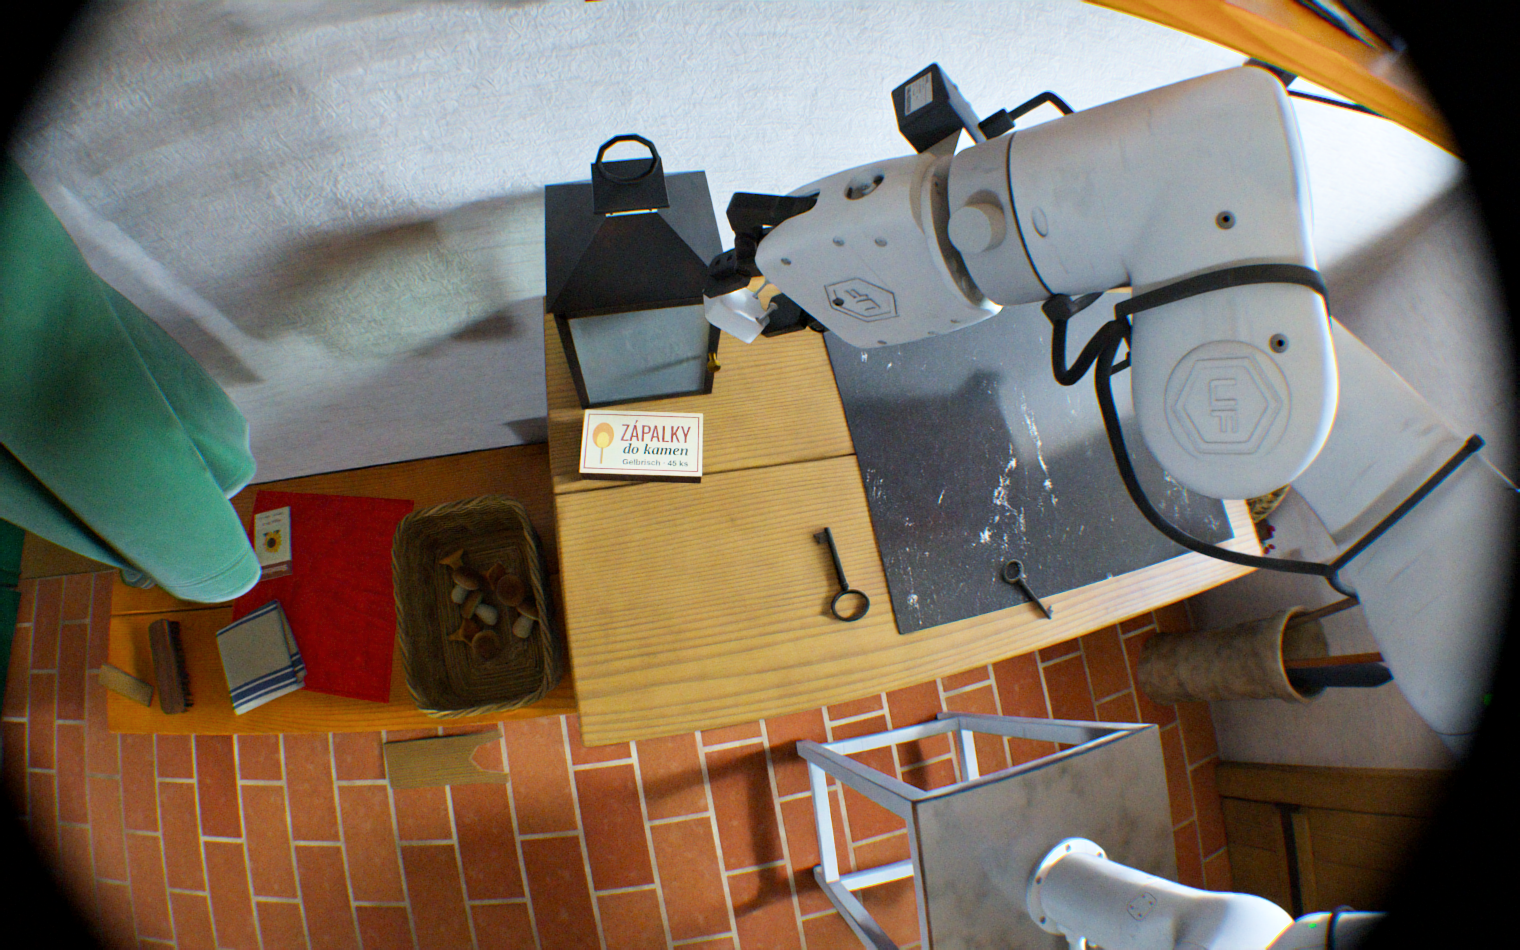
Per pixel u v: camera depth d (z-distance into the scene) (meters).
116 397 0.293
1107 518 0.565
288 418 0.718
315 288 0.504
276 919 0.951
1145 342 0.169
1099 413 0.612
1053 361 0.209
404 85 0.337
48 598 1.115
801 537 0.531
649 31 0.346
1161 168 0.149
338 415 0.745
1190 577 0.552
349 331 0.582
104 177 0.298
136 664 0.737
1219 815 1.219
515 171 0.442
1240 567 0.562
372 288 0.529
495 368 0.727
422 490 0.913
